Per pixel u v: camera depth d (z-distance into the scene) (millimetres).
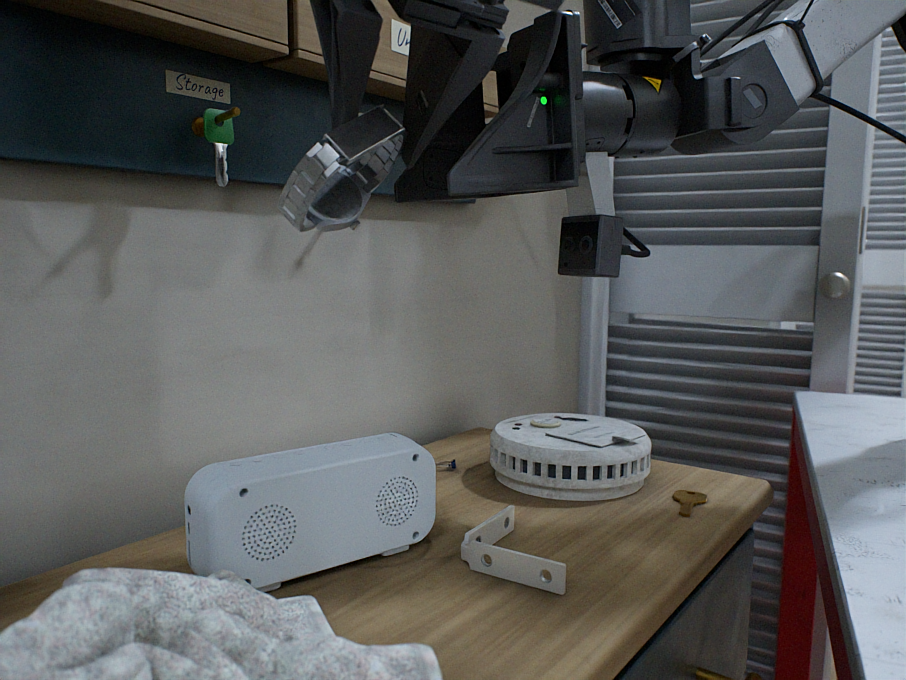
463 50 371
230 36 465
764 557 1031
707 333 1021
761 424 995
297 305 597
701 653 484
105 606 276
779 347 989
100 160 445
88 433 466
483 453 686
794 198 952
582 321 1013
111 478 481
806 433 682
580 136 454
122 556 452
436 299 746
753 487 594
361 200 420
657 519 521
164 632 308
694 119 511
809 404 812
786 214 955
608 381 1114
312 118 578
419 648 297
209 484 392
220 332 539
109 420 476
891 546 421
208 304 529
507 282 852
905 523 457
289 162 563
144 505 501
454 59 376
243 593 327
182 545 469
